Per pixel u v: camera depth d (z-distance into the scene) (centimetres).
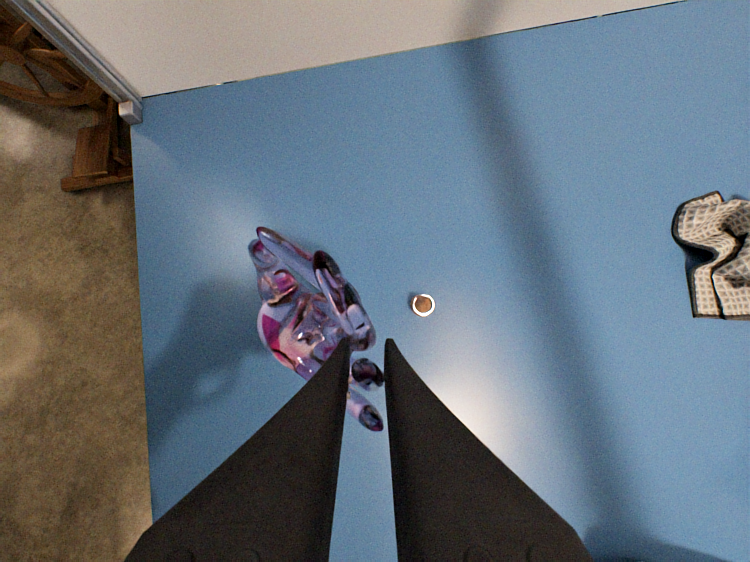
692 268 35.3
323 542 5.3
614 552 30.9
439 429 7.1
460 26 40.2
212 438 33.2
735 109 39.8
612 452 32.5
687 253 36.4
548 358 34.4
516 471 32.3
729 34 42.0
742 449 32.5
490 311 35.4
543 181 38.3
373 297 35.9
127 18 32.1
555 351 34.5
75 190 134.9
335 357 10.5
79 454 115.4
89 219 132.6
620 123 39.7
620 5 41.8
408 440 6.8
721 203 34.1
